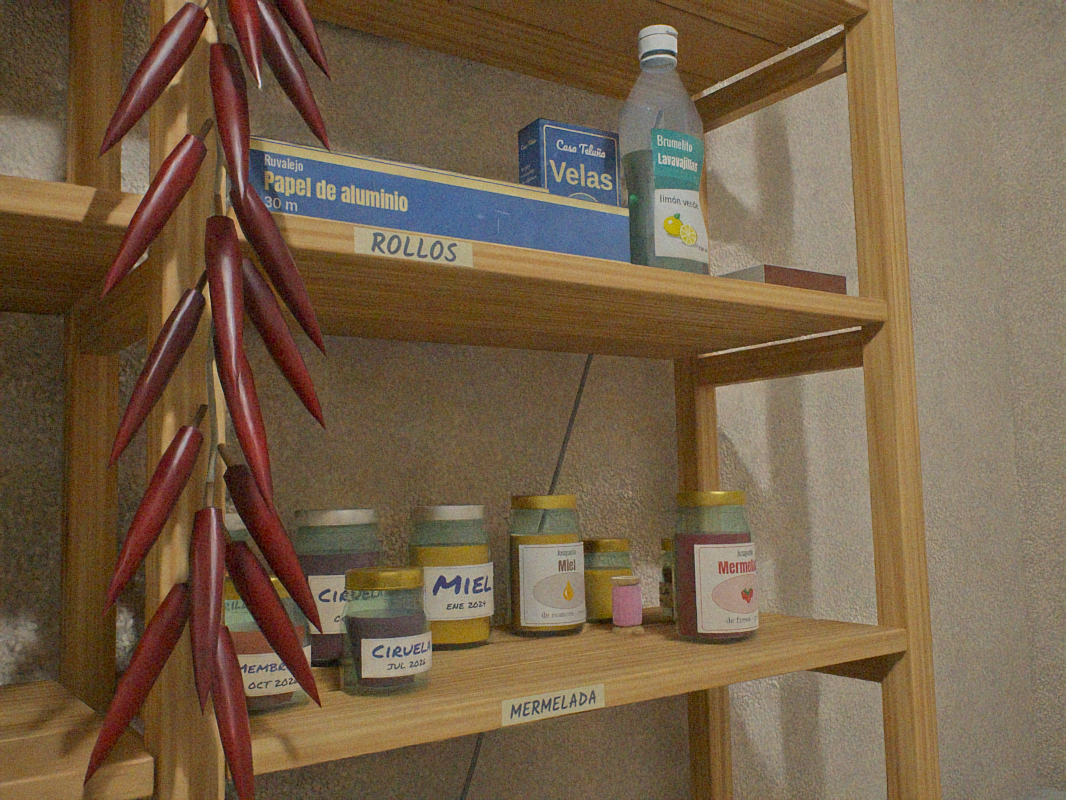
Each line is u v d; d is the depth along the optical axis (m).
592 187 0.974
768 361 1.043
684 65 1.054
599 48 1.007
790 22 0.962
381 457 0.950
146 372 0.480
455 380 1.005
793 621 0.955
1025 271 1.595
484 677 0.710
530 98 1.093
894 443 0.908
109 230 0.536
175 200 0.499
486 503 1.014
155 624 0.488
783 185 1.328
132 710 0.479
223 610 0.541
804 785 1.248
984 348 1.576
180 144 0.504
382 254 0.618
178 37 0.504
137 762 0.511
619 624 0.901
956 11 1.617
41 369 0.786
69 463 0.743
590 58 1.030
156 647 0.486
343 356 0.937
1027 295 1.591
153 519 0.479
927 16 1.566
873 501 0.925
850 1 0.926
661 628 0.932
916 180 1.509
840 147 1.407
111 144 0.484
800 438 1.302
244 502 0.512
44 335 0.789
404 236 0.628
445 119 1.026
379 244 0.617
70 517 0.739
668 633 0.900
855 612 1.336
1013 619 1.556
